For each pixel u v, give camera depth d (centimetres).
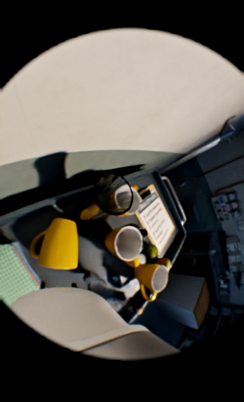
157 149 44.3
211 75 9.5
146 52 5.8
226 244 120.5
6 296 6.7
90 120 14.0
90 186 29.0
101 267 26.2
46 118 9.3
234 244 110.1
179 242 52.0
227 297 140.7
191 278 127.1
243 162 95.6
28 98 5.5
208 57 5.8
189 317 76.9
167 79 10.5
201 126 35.4
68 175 28.0
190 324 77.4
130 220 38.9
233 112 28.0
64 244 16.7
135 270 30.8
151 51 5.7
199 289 99.5
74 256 17.6
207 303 98.2
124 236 31.1
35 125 9.1
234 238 117.8
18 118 6.6
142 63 7.2
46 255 13.9
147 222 43.4
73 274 20.9
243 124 58.0
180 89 13.1
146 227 42.1
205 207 157.9
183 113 21.9
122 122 18.1
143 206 45.1
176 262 195.0
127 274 30.1
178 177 178.3
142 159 49.5
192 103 18.2
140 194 44.9
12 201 20.0
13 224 15.9
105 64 6.3
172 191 62.3
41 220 20.9
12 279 9.1
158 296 121.8
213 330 102.3
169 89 12.7
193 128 34.9
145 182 52.9
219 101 18.7
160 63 7.5
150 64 7.5
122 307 23.9
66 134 14.1
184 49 5.2
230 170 113.0
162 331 105.1
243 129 80.3
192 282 118.4
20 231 16.6
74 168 26.2
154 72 8.9
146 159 52.7
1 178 11.5
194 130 37.6
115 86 9.8
